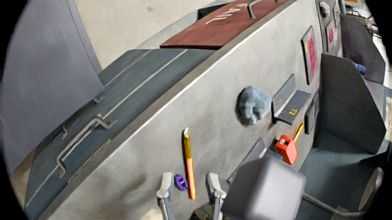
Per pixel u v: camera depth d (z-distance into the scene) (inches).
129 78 18.48
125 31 38.17
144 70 18.02
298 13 15.41
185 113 10.38
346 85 20.80
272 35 13.31
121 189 9.16
